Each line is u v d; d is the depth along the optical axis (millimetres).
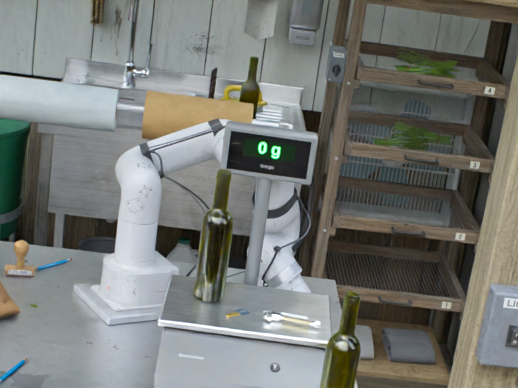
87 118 2540
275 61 4241
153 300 2426
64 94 2529
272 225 2453
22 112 2531
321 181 4216
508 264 1636
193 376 2113
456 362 1758
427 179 4510
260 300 2317
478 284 1684
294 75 4261
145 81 4229
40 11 4142
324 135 4158
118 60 4214
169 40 4198
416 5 3591
